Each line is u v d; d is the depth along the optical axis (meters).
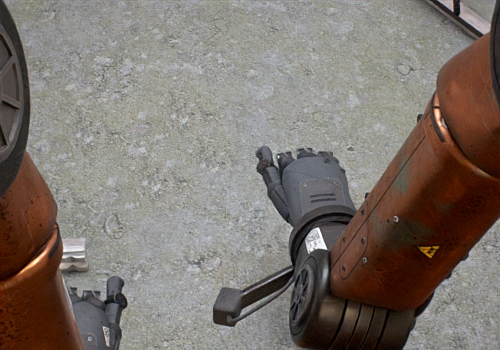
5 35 0.371
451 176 0.470
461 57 0.461
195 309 0.865
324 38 1.100
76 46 1.102
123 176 0.971
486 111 0.434
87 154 0.992
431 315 0.855
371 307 0.602
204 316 0.860
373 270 0.545
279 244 0.910
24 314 0.433
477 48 0.446
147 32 1.115
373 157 0.979
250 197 0.949
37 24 1.130
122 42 1.105
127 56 1.089
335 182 0.748
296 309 0.627
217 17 1.129
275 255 0.902
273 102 1.034
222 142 0.998
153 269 0.895
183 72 1.069
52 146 1.001
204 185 0.960
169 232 0.923
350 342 0.606
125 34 1.114
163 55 1.088
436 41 1.092
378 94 1.038
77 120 1.024
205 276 0.888
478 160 0.448
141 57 1.087
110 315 0.710
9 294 0.424
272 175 0.789
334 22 1.118
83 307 0.683
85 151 0.995
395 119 1.013
